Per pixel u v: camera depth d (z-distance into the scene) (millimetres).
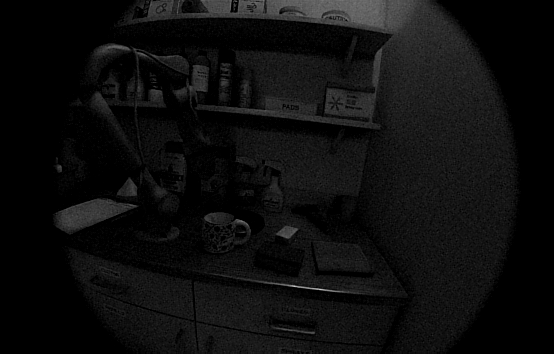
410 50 568
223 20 668
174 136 950
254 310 488
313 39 760
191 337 526
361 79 848
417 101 522
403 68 613
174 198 541
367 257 592
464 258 312
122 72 898
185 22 685
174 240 561
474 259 290
